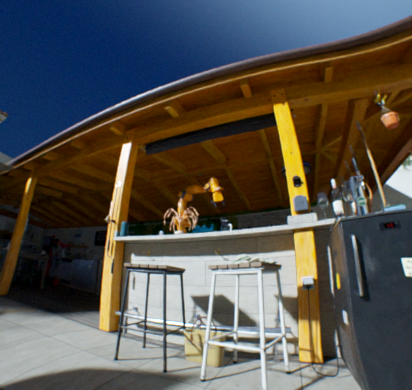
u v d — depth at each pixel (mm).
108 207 6382
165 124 2462
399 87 1602
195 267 1836
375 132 2784
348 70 1836
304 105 1969
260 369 1075
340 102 2362
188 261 1883
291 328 1351
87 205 6436
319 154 3464
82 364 1022
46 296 3209
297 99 1907
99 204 6174
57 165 3223
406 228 795
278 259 1595
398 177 3951
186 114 2389
